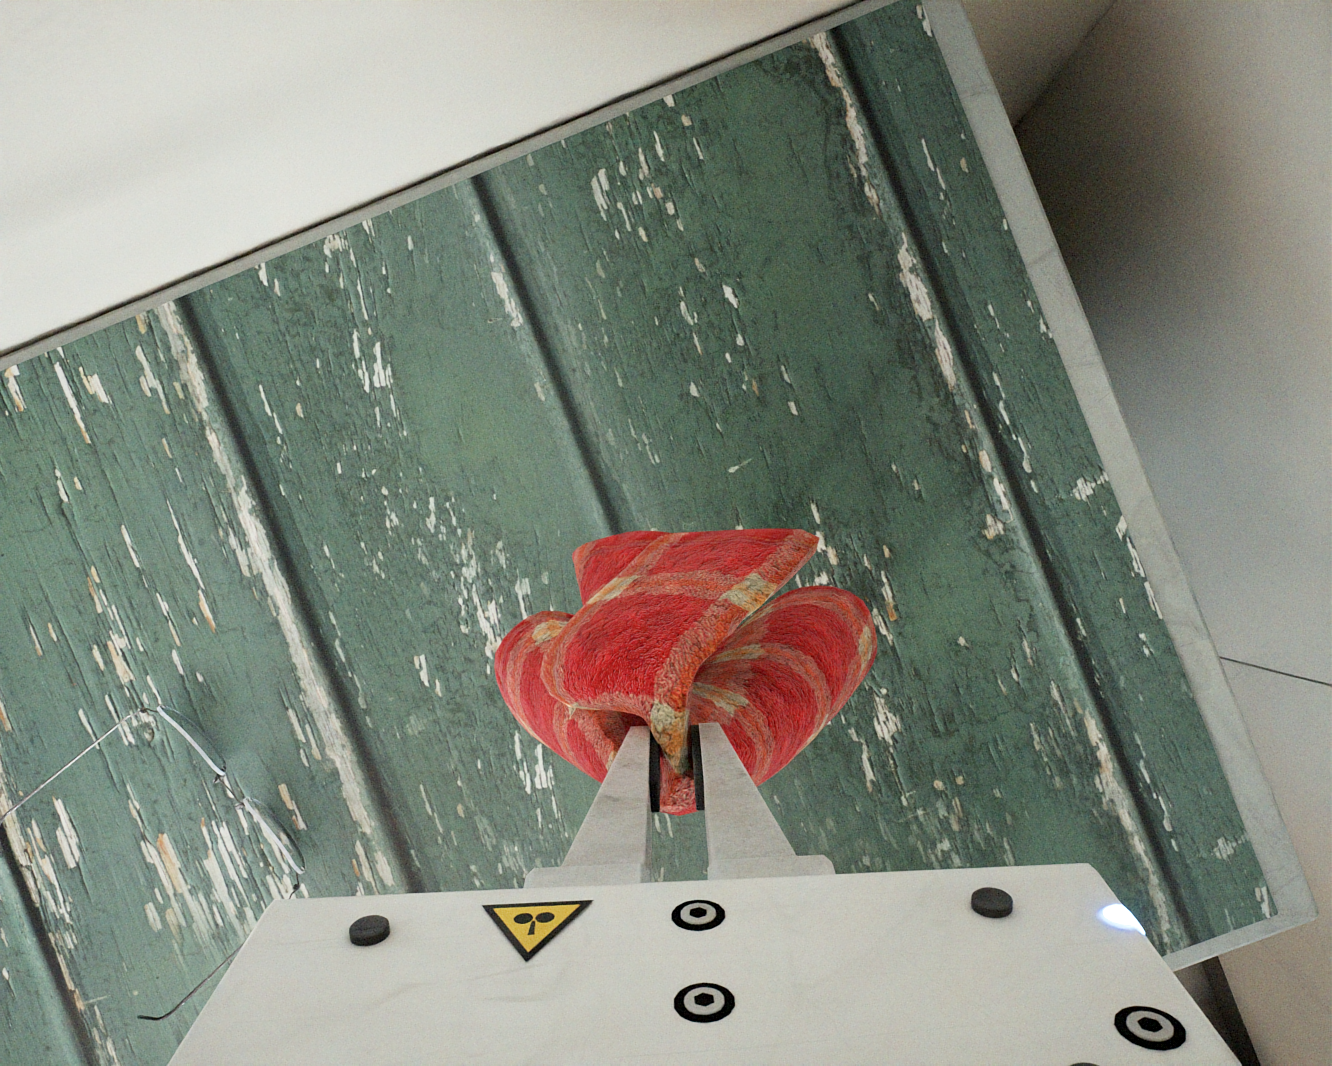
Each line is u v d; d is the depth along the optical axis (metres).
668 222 0.602
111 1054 0.623
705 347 0.602
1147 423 0.983
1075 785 0.597
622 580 0.338
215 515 0.615
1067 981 0.147
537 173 0.604
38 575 0.620
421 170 0.602
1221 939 0.597
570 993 0.151
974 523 0.597
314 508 0.613
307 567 0.614
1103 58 0.817
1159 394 0.938
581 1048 0.140
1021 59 0.824
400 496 0.611
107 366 0.616
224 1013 0.151
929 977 0.150
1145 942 0.155
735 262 0.600
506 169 0.605
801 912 0.167
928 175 0.595
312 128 0.509
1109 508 0.594
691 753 0.279
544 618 0.424
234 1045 0.144
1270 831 0.595
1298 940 1.099
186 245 0.581
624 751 0.262
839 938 0.160
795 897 0.171
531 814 0.611
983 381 0.596
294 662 0.615
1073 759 0.597
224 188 0.534
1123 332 0.960
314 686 0.615
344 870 0.616
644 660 0.281
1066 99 0.898
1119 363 0.992
